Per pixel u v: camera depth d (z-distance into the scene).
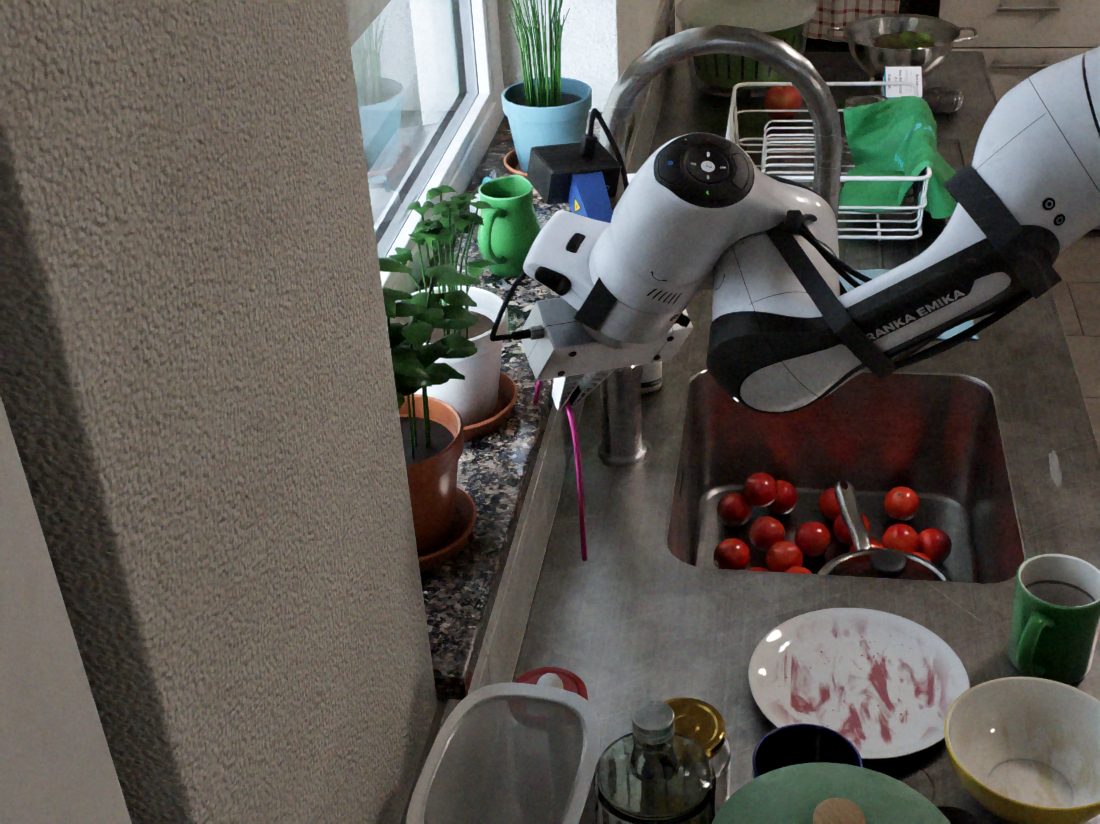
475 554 1.205
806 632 1.371
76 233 0.512
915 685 1.310
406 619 0.989
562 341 1.152
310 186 0.758
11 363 0.512
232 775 0.680
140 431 0.569
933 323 0.988
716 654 1.369
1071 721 1.215
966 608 1.406
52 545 0.557
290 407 0.740
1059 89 0.931
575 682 1.183
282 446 0.731
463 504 1.241
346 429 0.836
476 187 1.867
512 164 1.896
